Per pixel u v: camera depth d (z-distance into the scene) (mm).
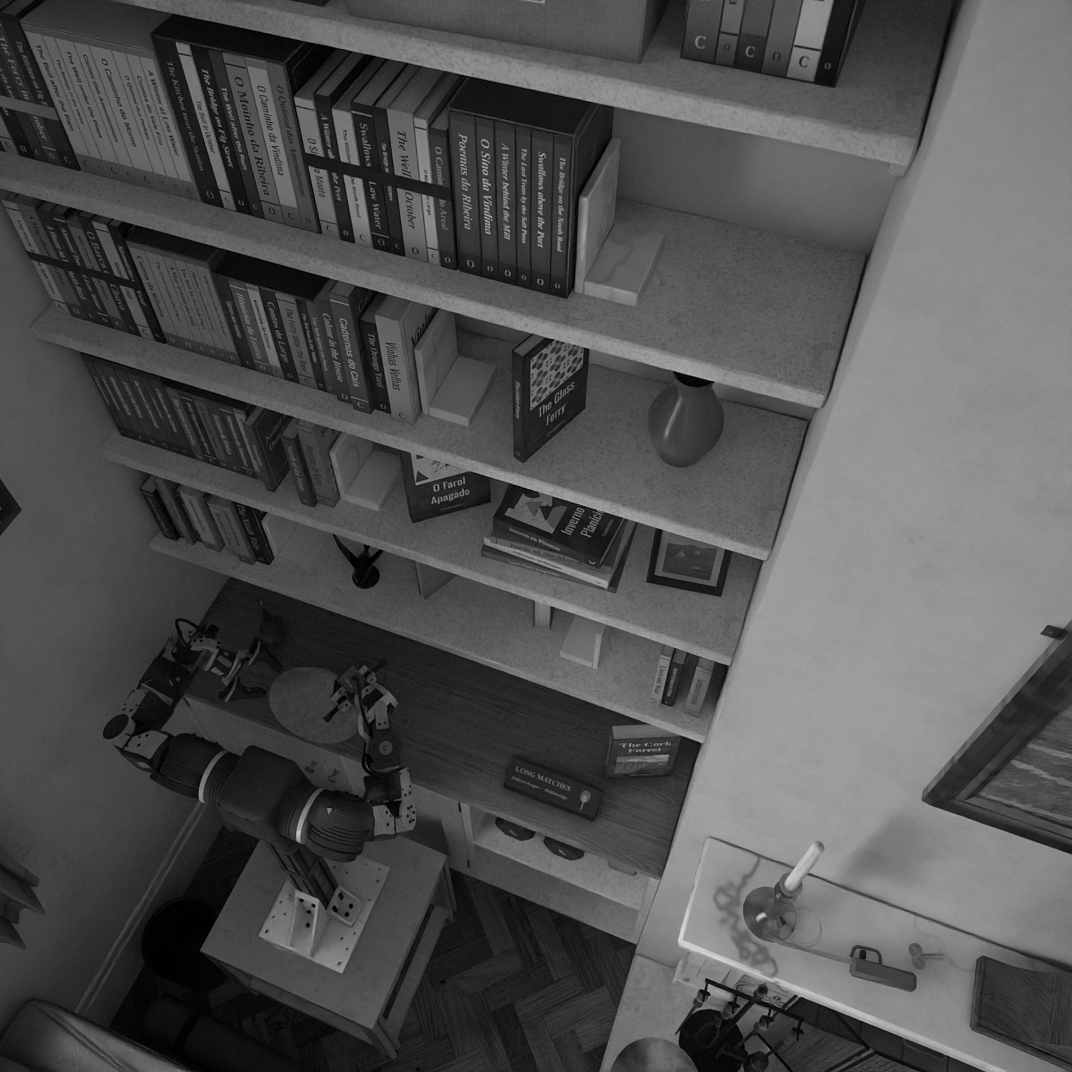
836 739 1431
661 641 1686
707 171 1268
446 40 978
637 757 2154
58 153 1378
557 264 1189
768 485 1454
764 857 1864
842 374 985
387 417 1544
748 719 1484
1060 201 720
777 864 1850
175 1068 2068
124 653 2233
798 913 1799
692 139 1242
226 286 1463
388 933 2335
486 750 2291
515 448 1471
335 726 2259
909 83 922
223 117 1213
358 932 2328
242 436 1779
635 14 912
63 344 1675
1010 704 1177
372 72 1188
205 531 2113
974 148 714
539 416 1439
